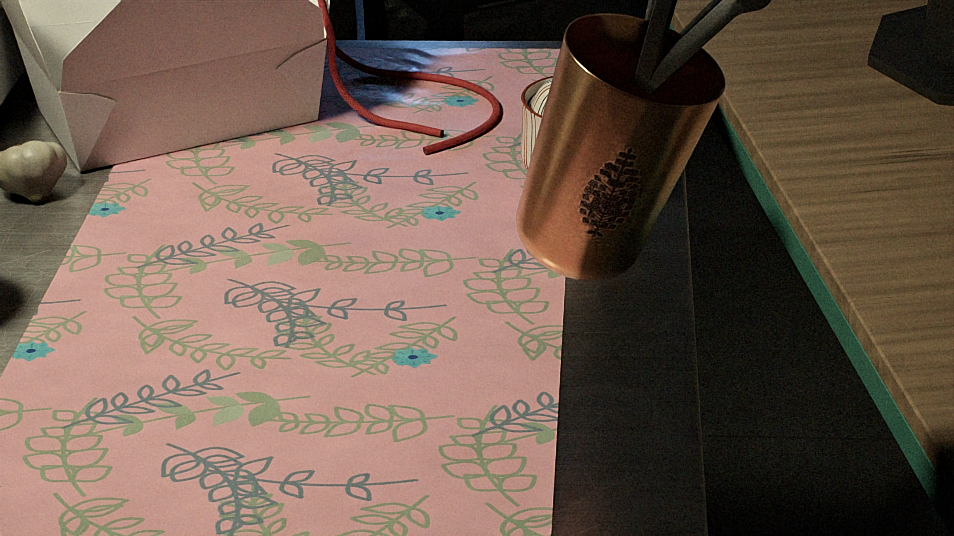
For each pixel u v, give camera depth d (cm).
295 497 92.0
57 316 107.9
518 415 97.8
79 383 101.6
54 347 104.9
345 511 90.9
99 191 122.1
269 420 97.9
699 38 85.9
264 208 119.1
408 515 90.4
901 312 111.9
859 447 249.2
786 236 126.7
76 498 92.4
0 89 130.6
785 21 152.5
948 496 99.0
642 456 94.5
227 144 127.5
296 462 94.6
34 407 99.6
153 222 117.8
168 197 120.8
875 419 254.9
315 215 118.1
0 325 107.5
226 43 123.4
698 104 82.8
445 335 104.9
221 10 121.3
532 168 87.8
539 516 90.1
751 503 239.0
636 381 100.6
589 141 83.9
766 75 143.1
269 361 103.0
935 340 109.1
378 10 326.4
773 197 129.3
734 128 138.0
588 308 107.4
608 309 107.2
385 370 101.9
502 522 89.8
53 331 106.4
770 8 155.0
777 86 141.2
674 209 117.8
